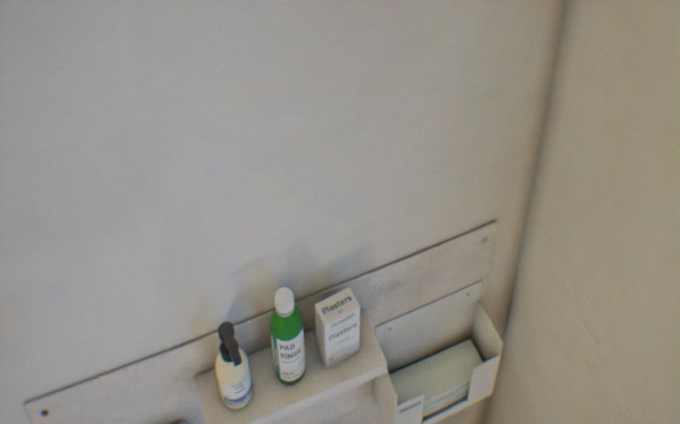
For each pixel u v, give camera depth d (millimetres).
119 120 848
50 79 777
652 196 945
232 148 947
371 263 1202
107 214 916
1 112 770
